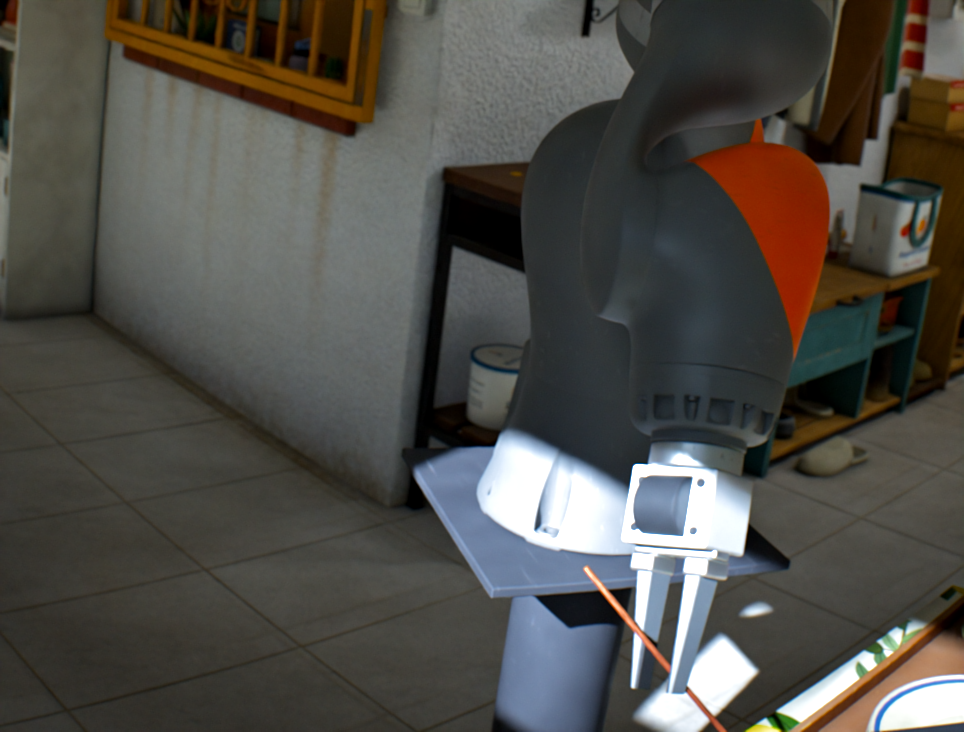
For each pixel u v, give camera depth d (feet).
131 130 12.248
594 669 4.256
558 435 4.107
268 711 6.469
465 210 9.333
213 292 11.164
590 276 2.707
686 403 2.517
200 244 11.318
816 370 11.025
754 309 2.559
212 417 10.640
